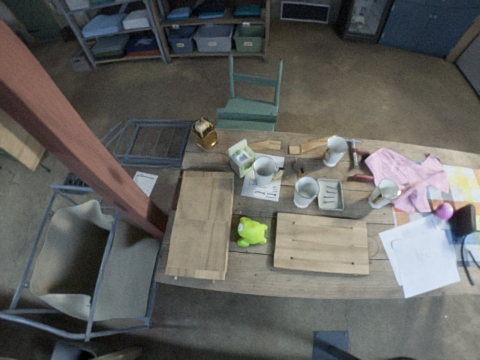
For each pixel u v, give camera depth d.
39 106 0.388
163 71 2.652
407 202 0.876
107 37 2.684
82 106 2.459
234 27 2.633
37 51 3.418
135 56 2.674
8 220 1.785
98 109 2.405
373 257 0.786
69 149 0.495
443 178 0.905
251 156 0.898
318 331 1.341
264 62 2.614
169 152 2.058
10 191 1.943
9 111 0.374
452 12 2.199
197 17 2.302
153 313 1.435
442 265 0.741
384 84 2.430
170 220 0.888
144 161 1.993
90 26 2.271
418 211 0.851
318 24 3.124
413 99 2.314
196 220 0.828
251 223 0.804
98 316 0.896
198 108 2.305
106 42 2.611
